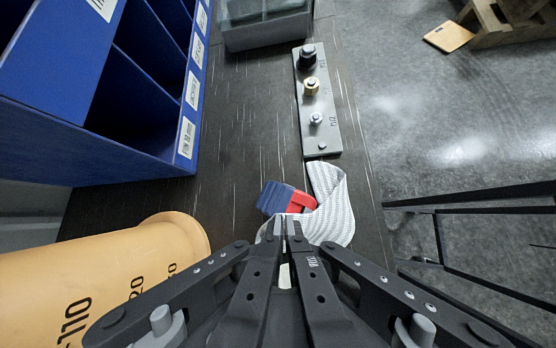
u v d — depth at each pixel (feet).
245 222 0.715
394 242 3.182
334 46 0.897
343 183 0.594
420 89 3.957
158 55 0.818
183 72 0.920
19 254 0.340
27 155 0.501
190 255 0.652
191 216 0.772
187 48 1.072
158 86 0.641
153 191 0.854
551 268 2.672
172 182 0.847
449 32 4.158
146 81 0.618
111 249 0.450
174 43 0.763
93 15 0.436
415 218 3.227
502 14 4.054
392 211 3.338
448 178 3.314
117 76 0.590
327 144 0.707
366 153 0.700
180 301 0.168
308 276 0.168
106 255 0.428
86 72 0.410
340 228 0.561
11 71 0.298
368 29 4.773
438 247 2.546
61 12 0.373
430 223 3.157
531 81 3.532
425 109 3.797
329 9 0.985
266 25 0.883
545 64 3.576
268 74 0.931
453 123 3.593
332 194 0.550
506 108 3.476
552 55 3.601
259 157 0.792
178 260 0.595
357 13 5.028
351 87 0.805
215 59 1.053
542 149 3.151
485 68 3.801
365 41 4.672
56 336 0.308
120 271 0.429
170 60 0.847
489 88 3.657
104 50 0.456
